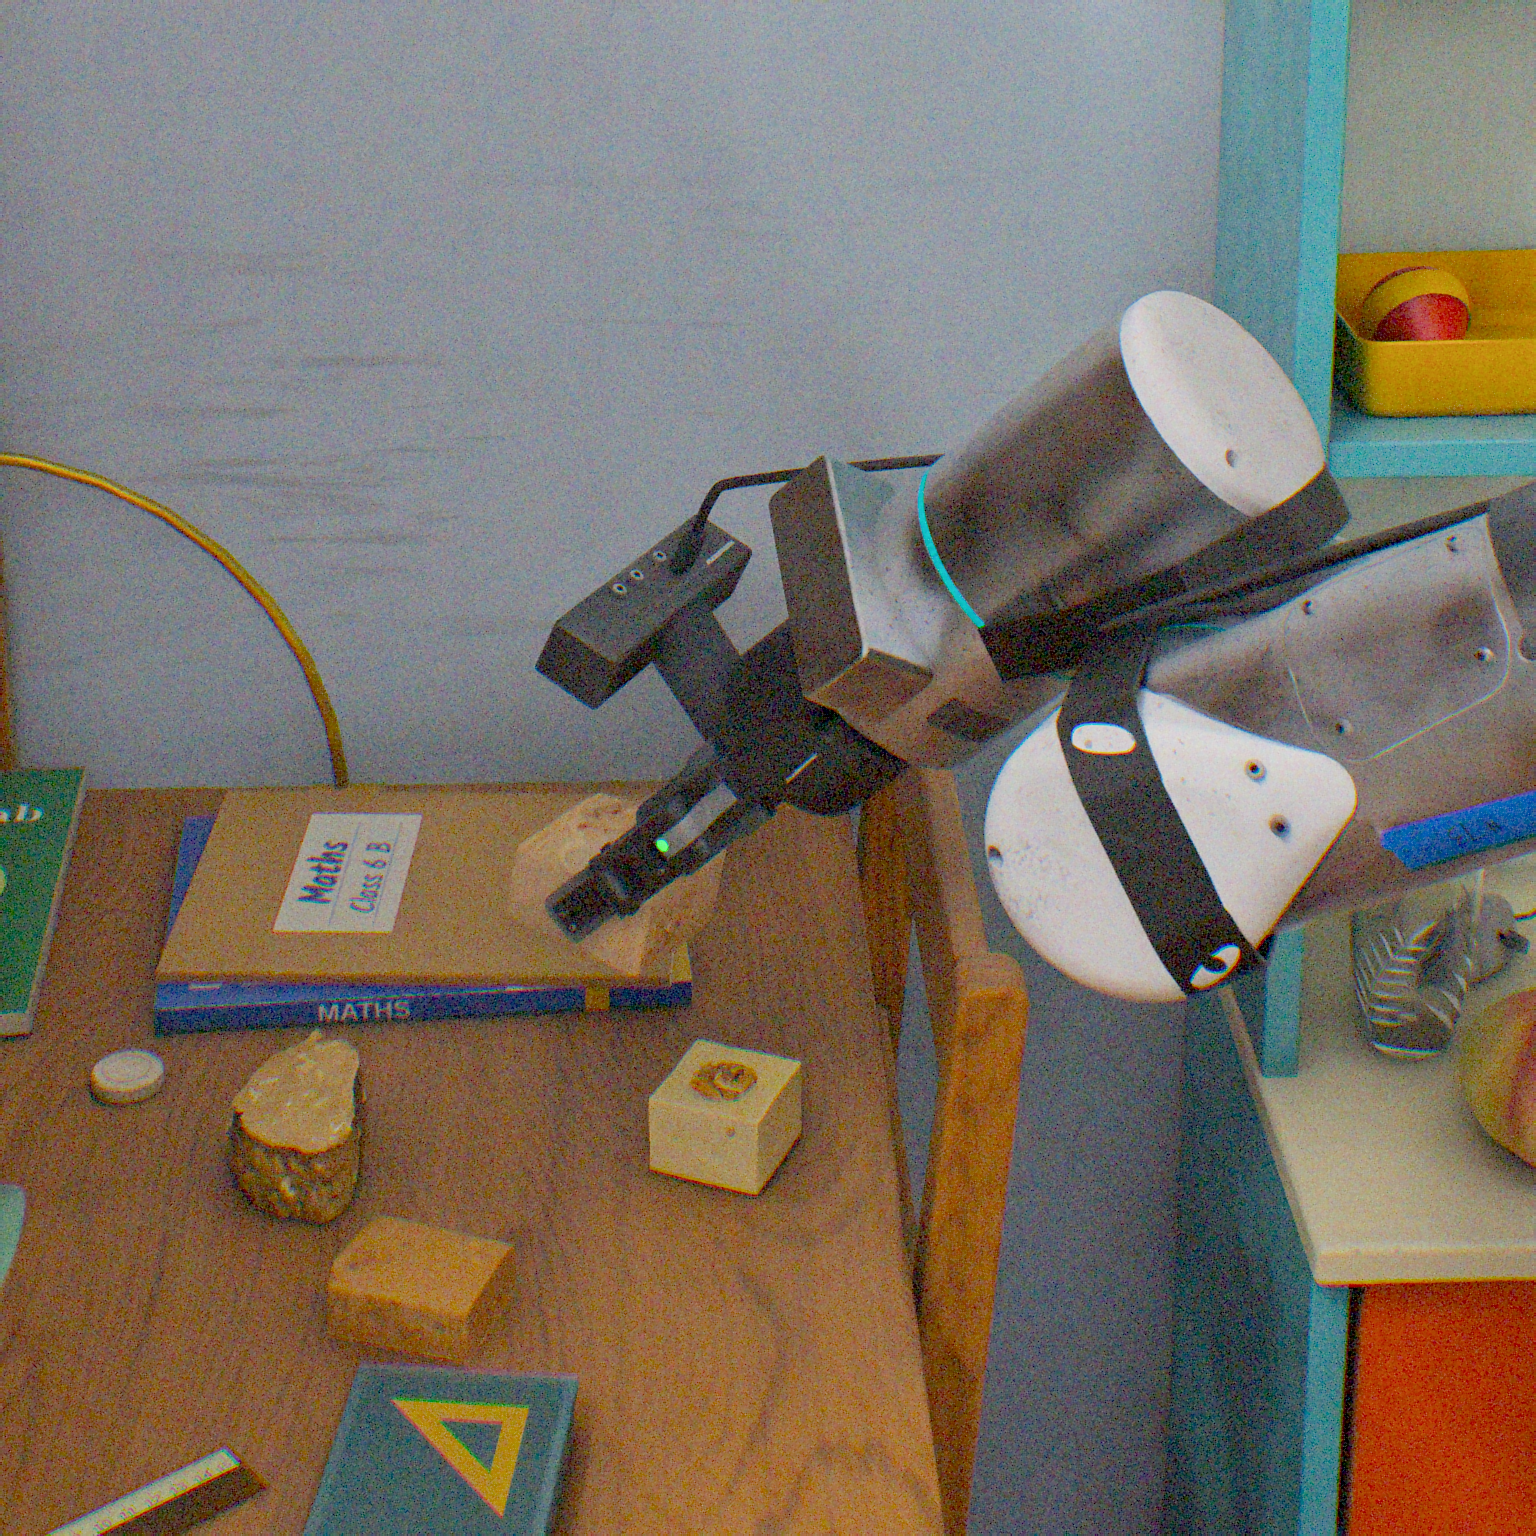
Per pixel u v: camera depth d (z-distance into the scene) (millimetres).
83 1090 1339
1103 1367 1789
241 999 1387
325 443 1623
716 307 1610
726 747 1235
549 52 1571
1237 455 1082
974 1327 1233
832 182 1594
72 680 1655
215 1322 1184
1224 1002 1578
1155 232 1606
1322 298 1388
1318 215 1378
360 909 1453
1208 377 1099
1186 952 979
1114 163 1596
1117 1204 1760
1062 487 1102
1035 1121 1744
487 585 1647
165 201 1585
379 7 1562
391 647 1655
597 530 1641
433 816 1542
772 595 1654
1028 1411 1795
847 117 1585
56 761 1667
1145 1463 1807
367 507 1633
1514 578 931
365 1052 1368
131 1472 1102
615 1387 1147
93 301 1598
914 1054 1731
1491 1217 1382
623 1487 1094
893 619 1140
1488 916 1581
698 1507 1084
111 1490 1093
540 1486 1063
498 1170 1281
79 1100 1332
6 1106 1327
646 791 1609
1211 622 1062
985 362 1622
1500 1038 1411
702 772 1238
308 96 1573
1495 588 938
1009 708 1154
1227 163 1556
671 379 1620
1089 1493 1812
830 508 1164
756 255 1603
